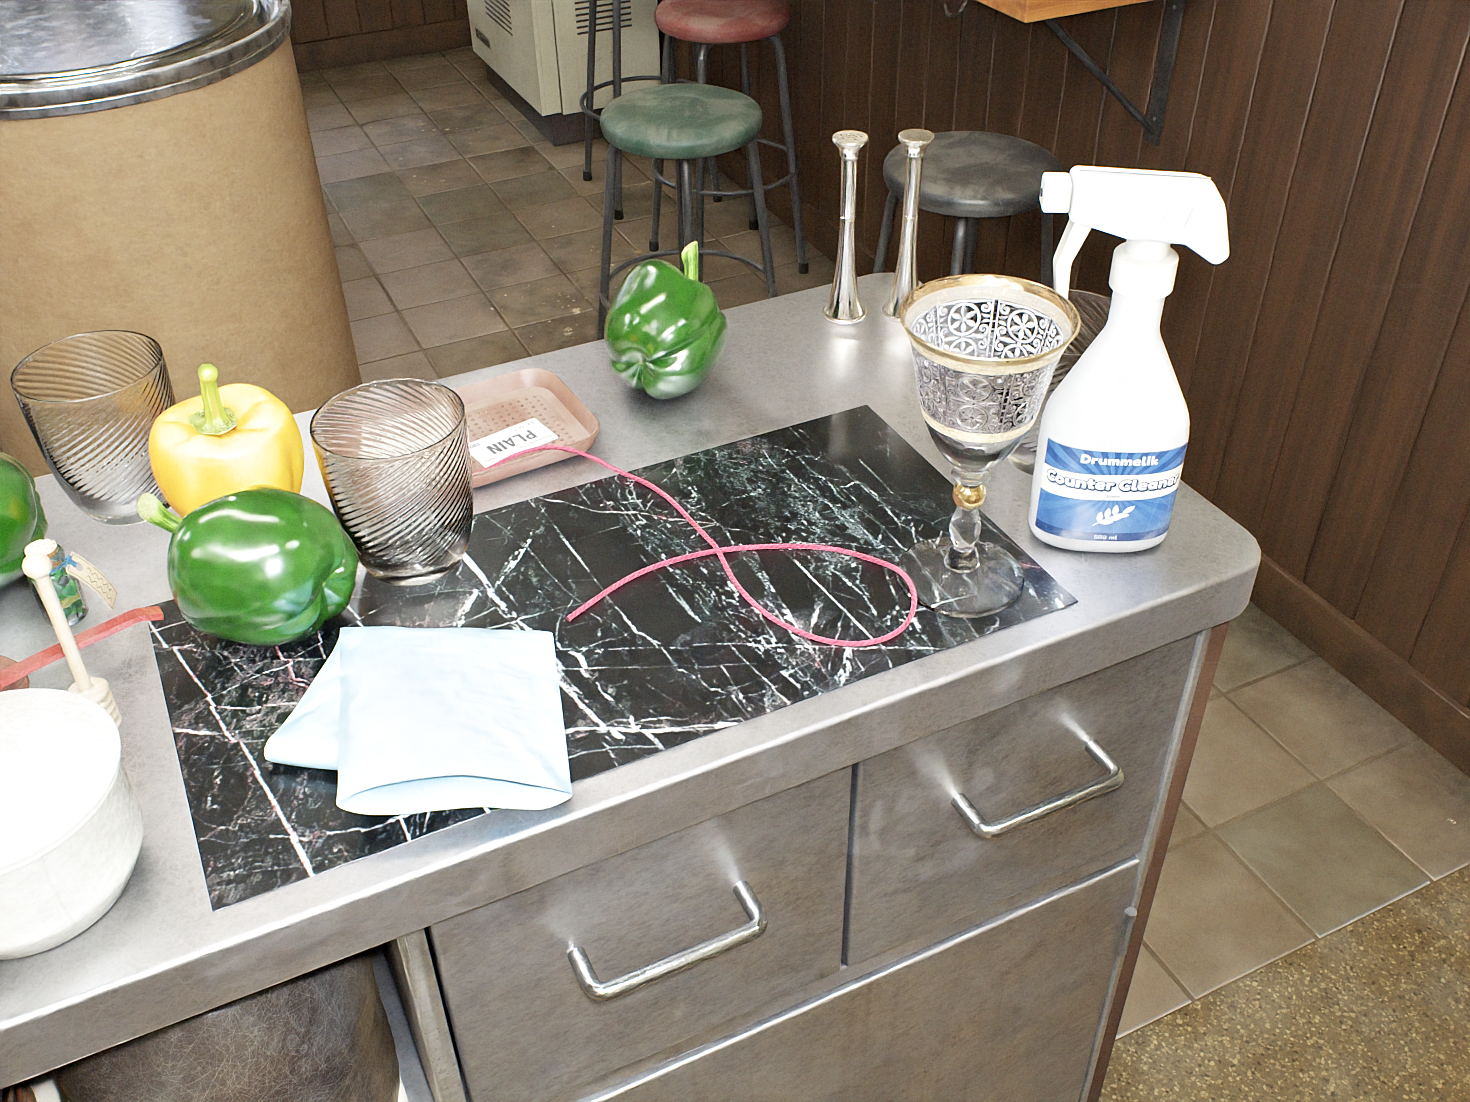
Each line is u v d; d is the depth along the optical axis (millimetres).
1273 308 2039
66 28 1831
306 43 4341
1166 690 867
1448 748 1955
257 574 702
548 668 718
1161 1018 1645
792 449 898
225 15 1866
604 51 3753
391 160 3798
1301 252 1960
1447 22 1653
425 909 643
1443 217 1734
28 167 1698
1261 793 1921
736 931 750
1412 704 1993
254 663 741
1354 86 1800
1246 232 2046
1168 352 2279
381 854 637
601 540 823
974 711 751
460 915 687
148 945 599
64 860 571
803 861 794
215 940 600
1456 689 1927
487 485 873
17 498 769
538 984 747
